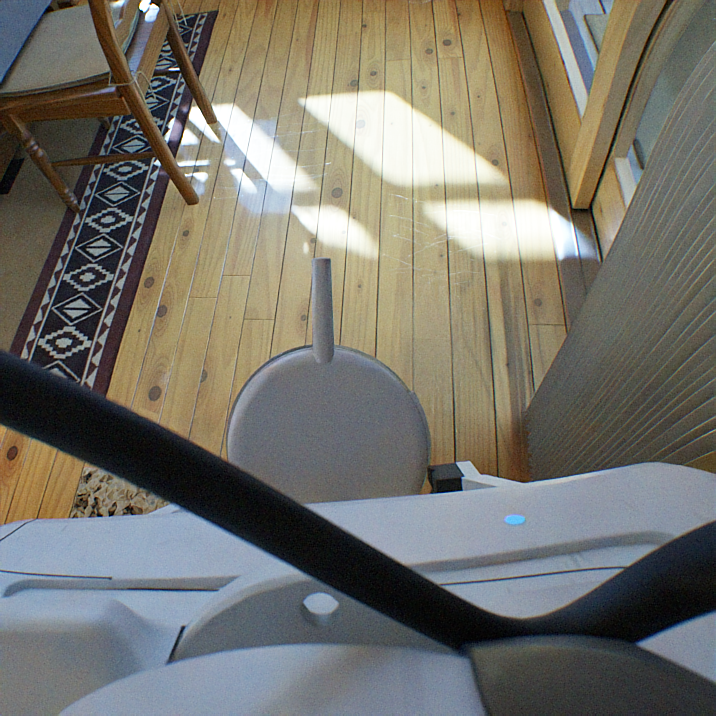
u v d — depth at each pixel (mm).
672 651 76
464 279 1424
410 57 1924
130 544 138
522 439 1187
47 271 1793
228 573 118
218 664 51
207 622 91
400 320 1408
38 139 2188
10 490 1421
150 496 390
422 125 1740
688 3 924
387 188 1642
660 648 76
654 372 552
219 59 2185
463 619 55
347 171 1714
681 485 119
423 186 1613
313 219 1648
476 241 1475
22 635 88
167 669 53
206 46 2237
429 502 139
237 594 91
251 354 1460
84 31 1545
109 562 130
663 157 524
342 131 1811
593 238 1387
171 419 1417
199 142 1954
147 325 1591
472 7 1999
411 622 54
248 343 1480
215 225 1731
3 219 1983
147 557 130
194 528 143
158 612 110
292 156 1807
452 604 55
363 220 1601
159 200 1840
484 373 1285
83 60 1469
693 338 466
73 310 1679
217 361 1474
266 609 89
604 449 698
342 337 1422
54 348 1620
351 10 2153
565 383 910
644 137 1502
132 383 1502
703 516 106
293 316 1489
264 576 92
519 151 1596
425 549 116
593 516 114
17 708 88
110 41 1296
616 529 106
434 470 185
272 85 2022
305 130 1856
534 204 1490
